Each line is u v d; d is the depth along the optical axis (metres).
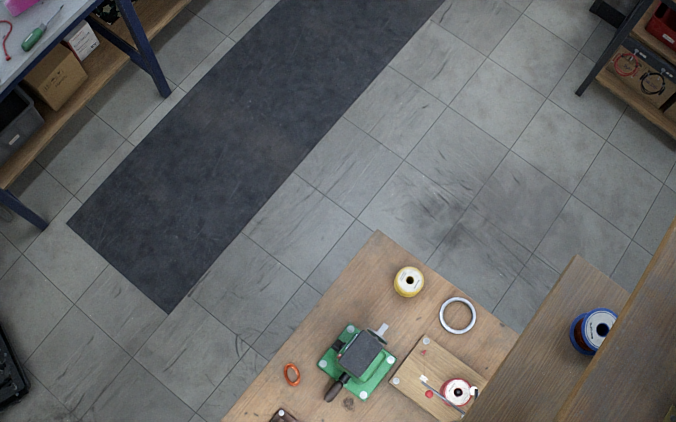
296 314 2.384
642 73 2.451
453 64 2.744
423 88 2.701
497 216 2.523
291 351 1.510
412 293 1.515
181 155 2.577
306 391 1.480
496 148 2.619
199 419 2.249
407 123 2.646
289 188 2.544
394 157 2.596
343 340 1.507
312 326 1.530
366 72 2.716
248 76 2.699
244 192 2.530
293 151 2.592
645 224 2.525
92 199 2.509
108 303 2.378
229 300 2.395
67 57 2.256
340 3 2.830
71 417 2.233
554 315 0.948
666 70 2.214
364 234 2.489
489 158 2.604
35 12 1.823
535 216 2.526
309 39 2.764
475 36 2.795
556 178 2.582
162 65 2.715
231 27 2.783
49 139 2.361
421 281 1.525
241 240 2.471
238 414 1.459
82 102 2.412
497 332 1.533
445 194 2.549
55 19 1.814
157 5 2.562
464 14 2.832
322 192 2.541
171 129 2.613
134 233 2.466
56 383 2.272
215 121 2.628
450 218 2.517
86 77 2.438
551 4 2.868
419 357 1.493
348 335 1.511
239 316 2.376
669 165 2.615
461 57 2.756
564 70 2.751
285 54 2.737
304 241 2.475
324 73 2.710
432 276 1.575
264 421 1.455
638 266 2.466
